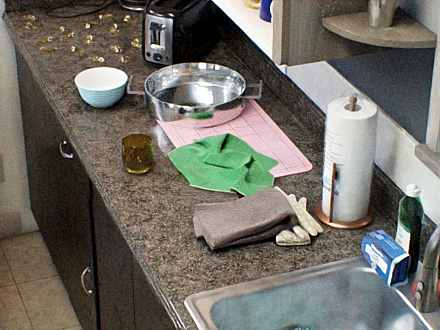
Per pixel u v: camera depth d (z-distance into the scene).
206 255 2.585
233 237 2.589
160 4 3.521
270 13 2.652
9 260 4.134
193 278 2.508
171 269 2.537
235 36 3.506
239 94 3.265
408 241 2.480
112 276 3.025
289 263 2.560
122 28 3.699
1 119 4.025
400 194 2.668
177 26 3.347
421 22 2.452
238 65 3.460
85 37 3.635
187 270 2.534
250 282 2.487
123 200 2.787
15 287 3.992
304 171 2.909
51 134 3.550
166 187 2.841
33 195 4.128
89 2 3.891
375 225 2.697
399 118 2.631
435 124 2.450
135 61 3.480
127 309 2.925
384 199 2.737
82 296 3.507
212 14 3.504
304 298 2.526
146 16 3.370
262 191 2.704
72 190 3.336
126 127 3.112
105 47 3.569
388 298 2.513
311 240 2.640
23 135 4.089
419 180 2.583
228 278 2.509
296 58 2.500
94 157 2.968
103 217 2.993
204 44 3.485
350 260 2.561
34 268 4.092
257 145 3.023
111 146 3.020
